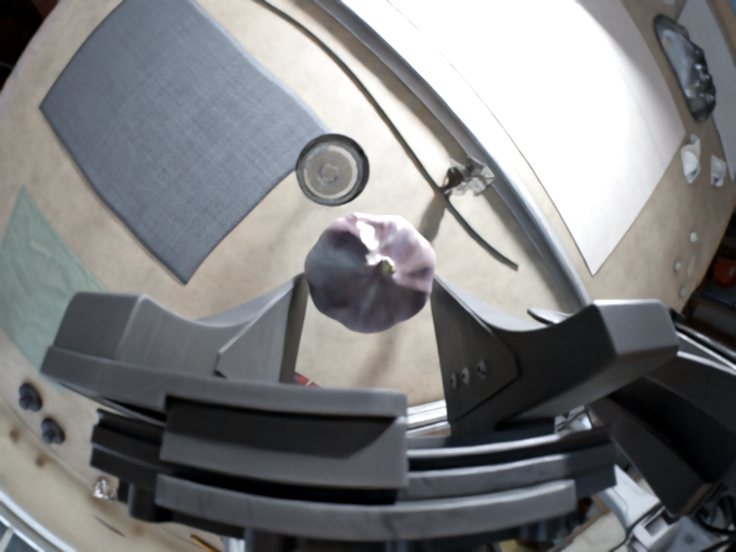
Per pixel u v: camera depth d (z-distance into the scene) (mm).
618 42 419
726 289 1560
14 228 341
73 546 394
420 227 471
